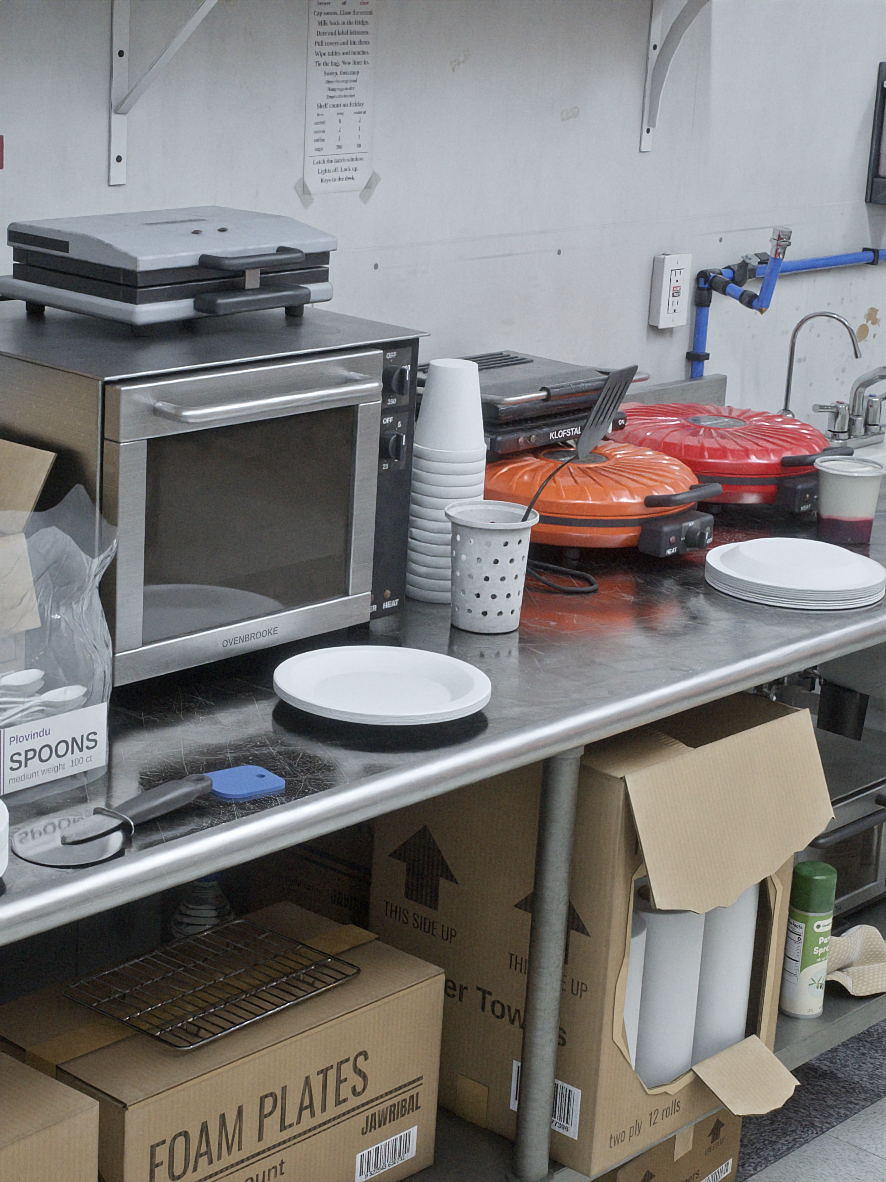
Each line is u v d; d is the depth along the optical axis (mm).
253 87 3102
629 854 2739
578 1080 2819
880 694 3990
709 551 3150
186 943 2800
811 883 3223
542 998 2744
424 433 2903
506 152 3499
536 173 3560
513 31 3451
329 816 2297
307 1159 2663
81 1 2866
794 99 4010
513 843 2823
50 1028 2575
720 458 3411
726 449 3419
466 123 3421
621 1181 3135
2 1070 2375
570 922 2787
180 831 2196
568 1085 2831
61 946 3194
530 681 2672
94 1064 2505
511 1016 2874
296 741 2443
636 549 3241
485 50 3416
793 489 3418
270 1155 2614
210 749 2406
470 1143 2898
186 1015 2624
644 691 2667
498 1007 2886
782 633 2905
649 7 3669
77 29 2871
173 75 2998
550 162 3578
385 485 2758
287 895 3204
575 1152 2842
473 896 2881
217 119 3069
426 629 2836
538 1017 2751
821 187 4129
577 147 3617
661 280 3817
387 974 2752
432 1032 2783
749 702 3020
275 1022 2621
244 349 2577
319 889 3164
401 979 2741
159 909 3318
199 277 2633
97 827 2164
